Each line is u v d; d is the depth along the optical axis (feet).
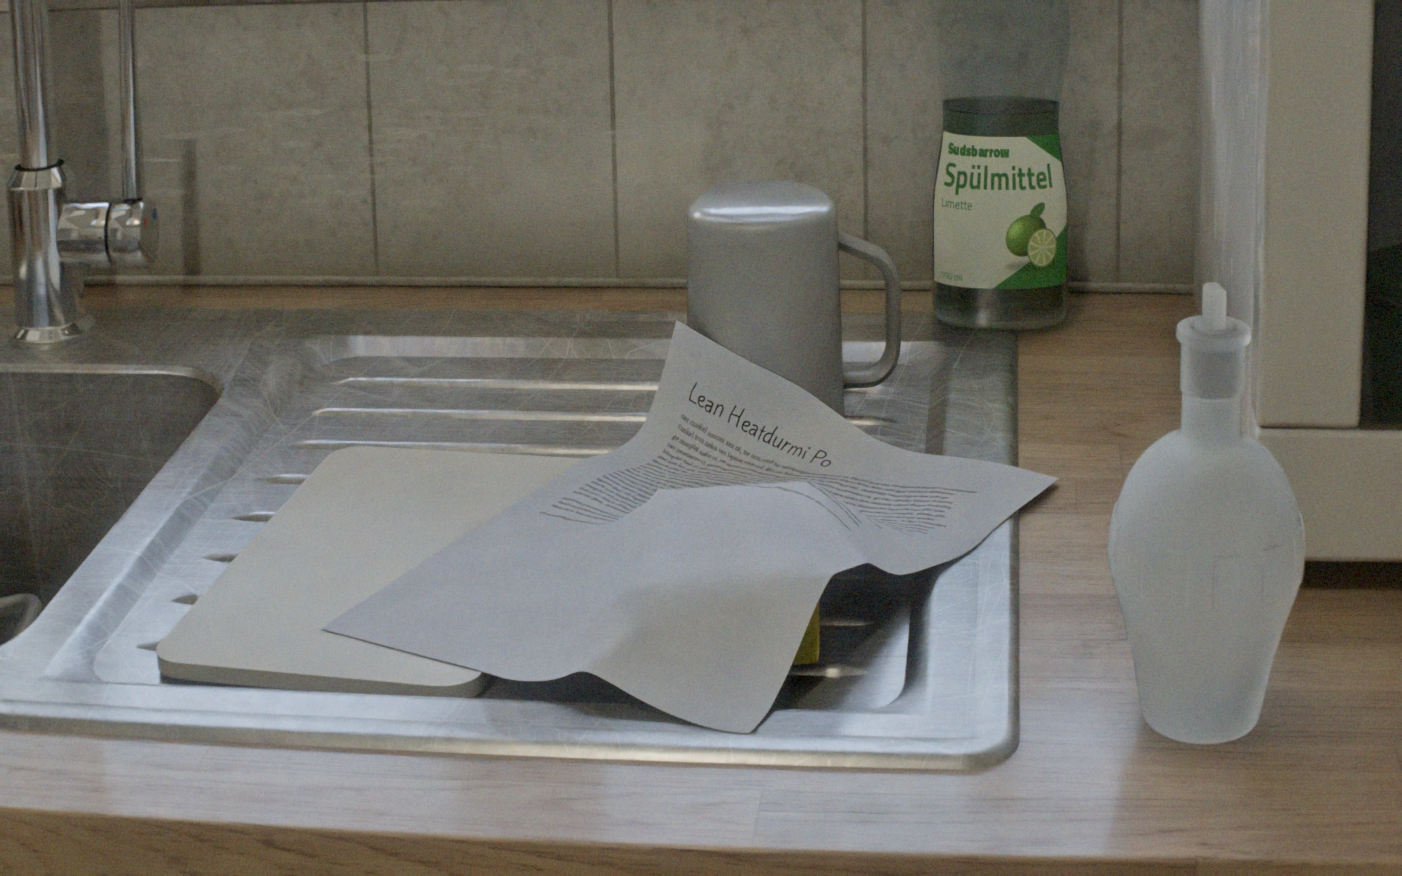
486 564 3.461
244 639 3.255
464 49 4.637
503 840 2.784
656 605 3.111
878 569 3.484
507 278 4.720
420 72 4.658
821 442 3.861
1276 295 3.195
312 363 4.372
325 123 4.707
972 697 3.052
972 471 3.732
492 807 2.851
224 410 4.107
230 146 4.742
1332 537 3.264
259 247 4.785
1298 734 2.940
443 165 4.697
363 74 4.673
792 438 3.867
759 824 2.797
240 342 4.441
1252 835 2.723
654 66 4.598
